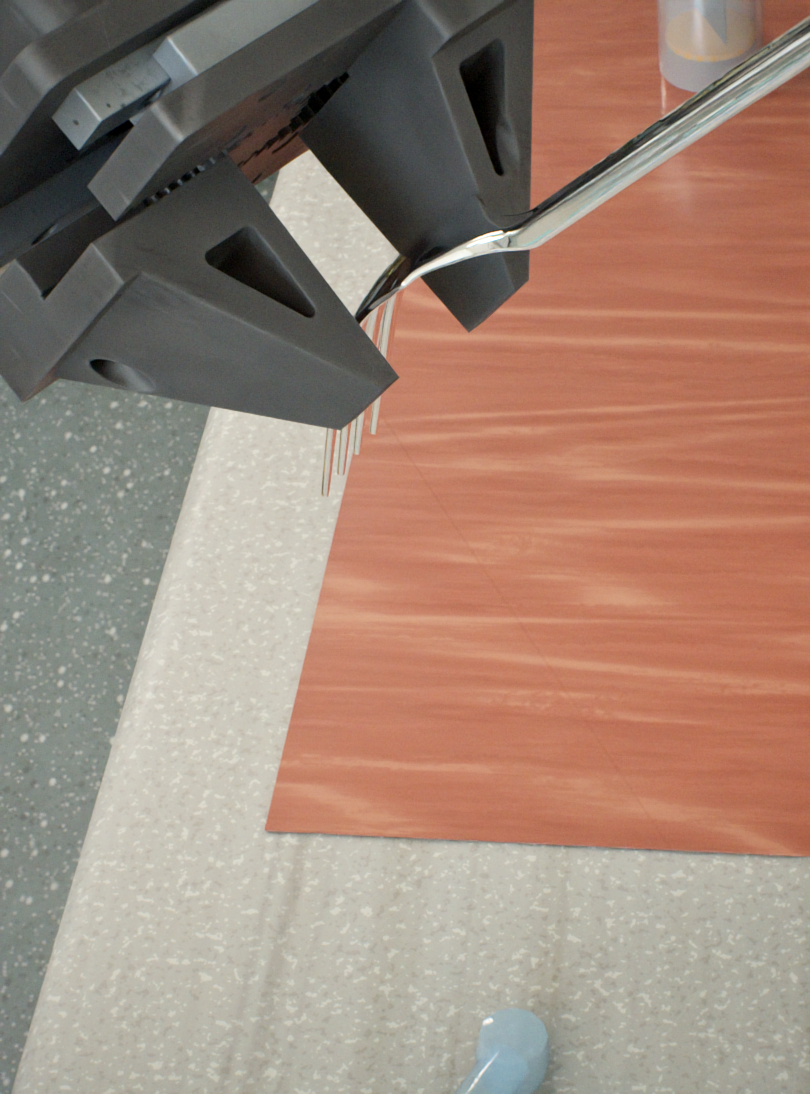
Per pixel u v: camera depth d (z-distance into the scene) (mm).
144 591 2046
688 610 693
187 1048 613
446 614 699
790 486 721
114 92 451
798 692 670
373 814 655
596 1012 610
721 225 800
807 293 775
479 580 707
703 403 747
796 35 424
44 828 1891
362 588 708
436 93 485
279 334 470
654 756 660
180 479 2129
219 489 741
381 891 639
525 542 715
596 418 746
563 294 784
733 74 434
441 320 781
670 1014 608
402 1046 608
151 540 2084
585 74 859
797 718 664
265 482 741
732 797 649
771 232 796
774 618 688
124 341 479
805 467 726
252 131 483
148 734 681
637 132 835
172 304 467
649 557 707
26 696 1981
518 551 713
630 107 845
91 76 450
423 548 717
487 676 683
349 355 476
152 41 458
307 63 463
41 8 448
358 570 713
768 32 866
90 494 2126
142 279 463
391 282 477
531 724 670
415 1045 608
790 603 691
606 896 633
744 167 819
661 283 784
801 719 664
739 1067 597
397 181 502
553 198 464
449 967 622
